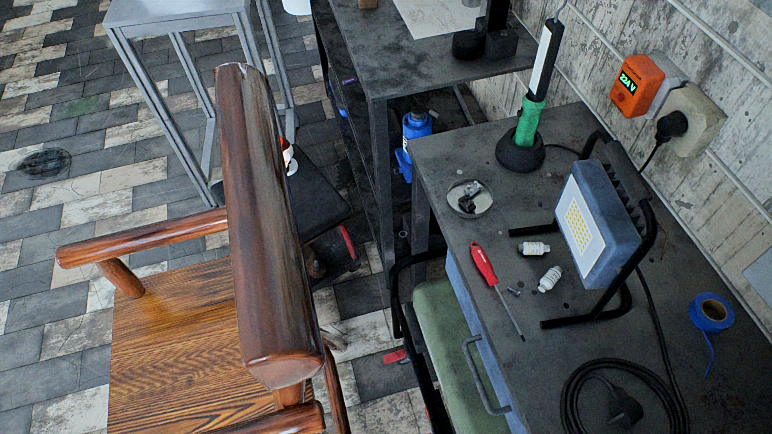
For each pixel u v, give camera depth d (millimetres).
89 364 1570
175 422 826
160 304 964
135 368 886
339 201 1401
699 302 701
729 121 662
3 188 2055
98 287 1744
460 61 1043
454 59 1048
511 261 777
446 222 827
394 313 1312
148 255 1819
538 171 888
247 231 482
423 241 1203
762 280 552
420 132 1240
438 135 953
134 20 1247
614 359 668
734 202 687
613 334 697
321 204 1397
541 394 651
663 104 743
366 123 1484
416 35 1106
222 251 1818
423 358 1426
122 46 1309
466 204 825
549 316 718
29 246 1865
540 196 853
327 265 1665
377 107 1004
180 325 935
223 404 842
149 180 2047
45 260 1823
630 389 650
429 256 1113
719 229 727
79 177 2075
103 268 863
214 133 2020
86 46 2677
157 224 842
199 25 1287
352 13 1173
